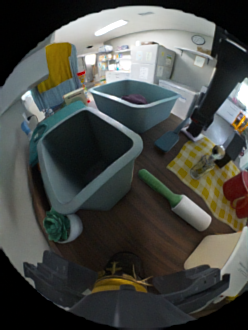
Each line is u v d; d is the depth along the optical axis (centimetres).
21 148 23.0
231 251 7.5
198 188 26.6
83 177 25.5
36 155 16.7
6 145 10.4
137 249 18.1
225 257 7.5
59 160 16.3
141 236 19.8
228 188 23.7
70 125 14.9
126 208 23.0
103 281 5.8
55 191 7.8
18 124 21.0
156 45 78.0
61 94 59.8
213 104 17.4
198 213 18.7
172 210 21.7
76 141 18.4
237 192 19.9
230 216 21.8
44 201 18.6
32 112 48.0
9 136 12.5
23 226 8.8
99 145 22.9
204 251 14.0
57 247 11.1
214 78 10.1
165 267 15.6
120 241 18.8
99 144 22.4
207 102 18.4
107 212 22.1
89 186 8.2
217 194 25.8
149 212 22.9
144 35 87.7
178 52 102.7
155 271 15.0
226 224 20.7
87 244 17.2
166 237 19.9
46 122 23.2
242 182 18.0
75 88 68.0
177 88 144.3
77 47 106.7
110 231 19.8
